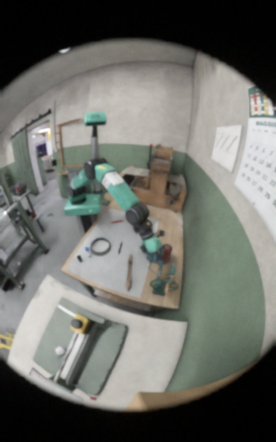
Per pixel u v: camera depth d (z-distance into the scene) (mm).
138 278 707
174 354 259
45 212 2328
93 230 991
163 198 1221
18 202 931
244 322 112
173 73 569
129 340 325
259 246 169
